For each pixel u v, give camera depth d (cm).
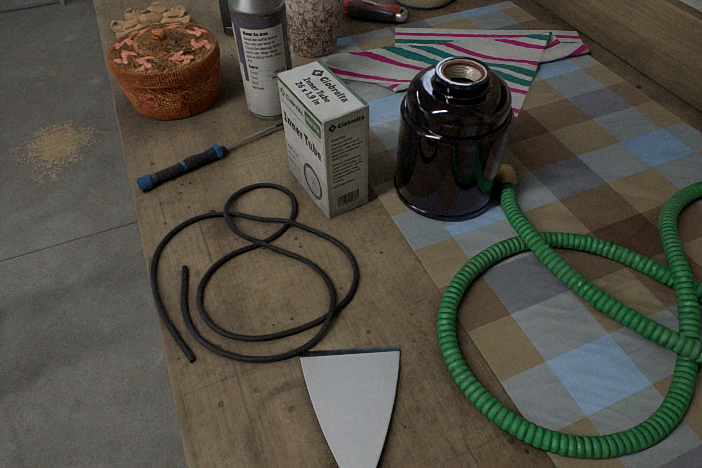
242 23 52.2
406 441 35.6
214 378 38.9
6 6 278.2
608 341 40.5
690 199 49.3
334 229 48.9
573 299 43.1
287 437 35.9
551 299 43.2
